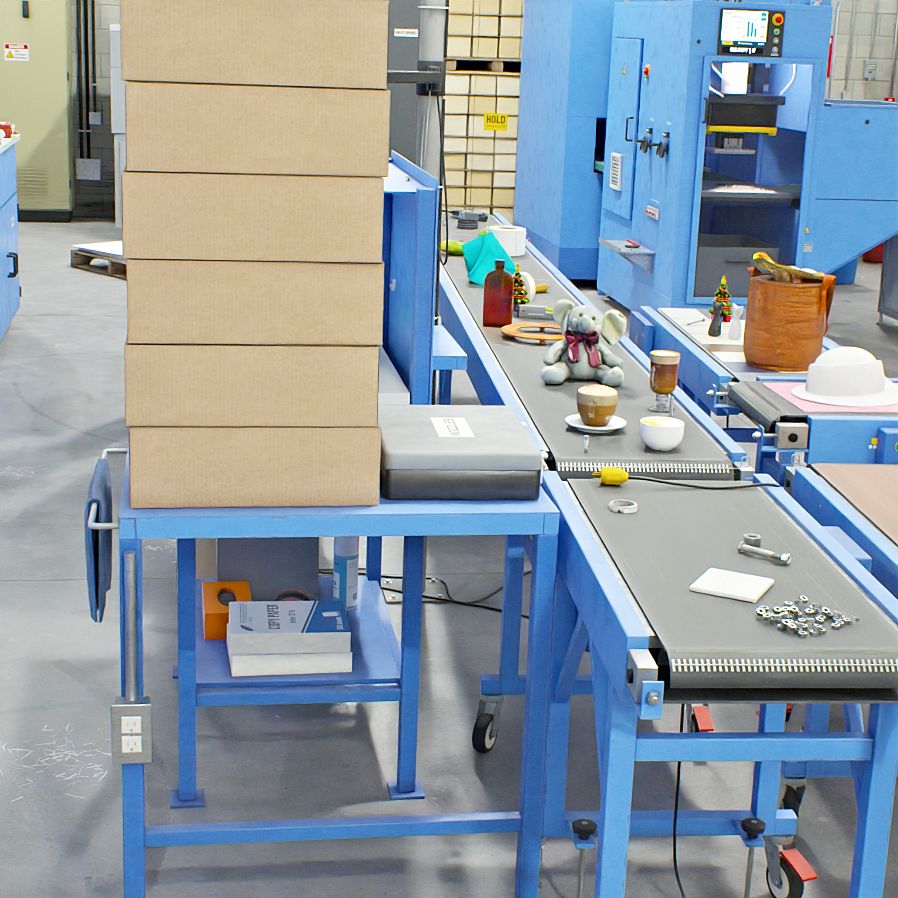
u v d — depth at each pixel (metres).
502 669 4.068
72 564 5.381
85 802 3.766
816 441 4.005
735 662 2.478
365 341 2.954
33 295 10.414
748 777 4.025
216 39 2.775
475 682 4.542
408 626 3.751
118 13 14.077
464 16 13.563
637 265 10.159
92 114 14.204
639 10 10.099
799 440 4.002
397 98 14.139
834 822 3.811
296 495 3.001
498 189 13.978
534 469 3.087
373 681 3.815
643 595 2.727
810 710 3.655
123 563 2.936
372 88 2.836
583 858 3.299
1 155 8.558
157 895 3.380
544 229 11.832
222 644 3.985
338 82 2.824
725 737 2.703
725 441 3.771
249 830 3.114
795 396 4.234
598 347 4.397
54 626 4.833
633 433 3.829
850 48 15.140
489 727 4.076
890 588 3.155
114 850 3.555
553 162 11.536
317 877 3.476
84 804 3.756
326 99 2.830
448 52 13.630
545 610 3.088
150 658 4.622
